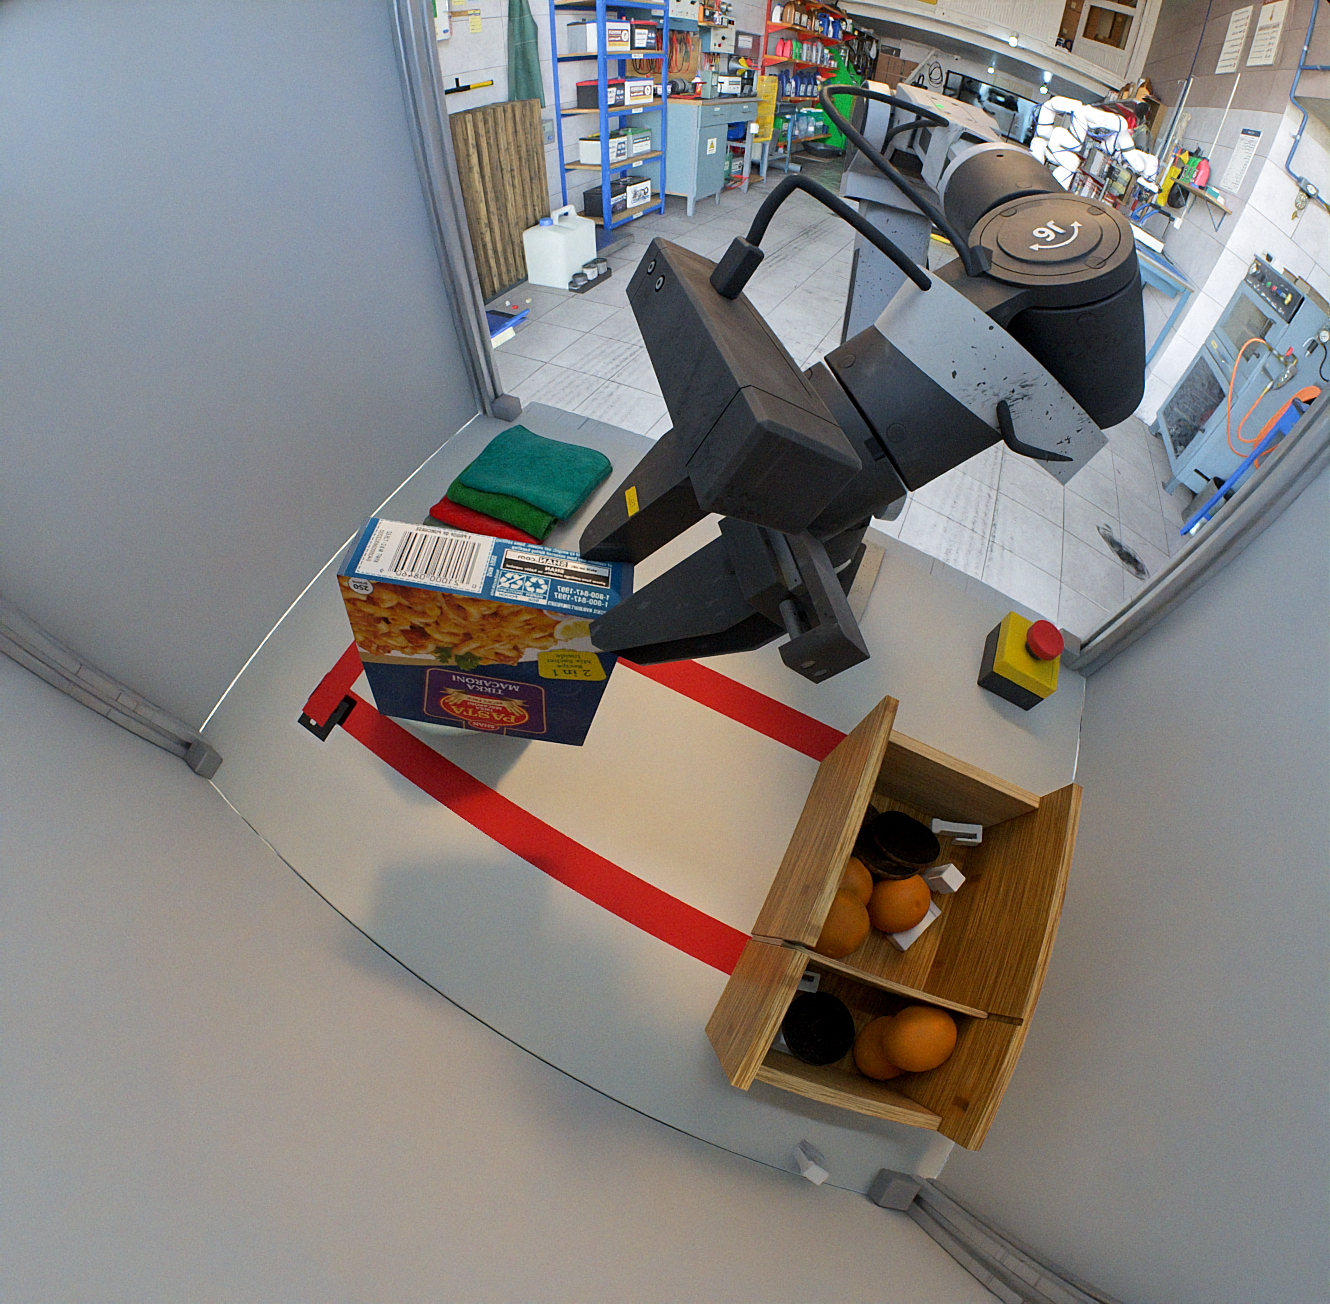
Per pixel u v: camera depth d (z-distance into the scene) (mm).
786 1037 322
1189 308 1421
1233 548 279
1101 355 115
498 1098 242
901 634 519
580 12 1477
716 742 465
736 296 135
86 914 124
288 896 333
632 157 2334
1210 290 1261
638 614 202
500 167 1711
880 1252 182
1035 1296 104
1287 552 217
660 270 143
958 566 1474
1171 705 330
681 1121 320
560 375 1860
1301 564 200
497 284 2148
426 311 493
